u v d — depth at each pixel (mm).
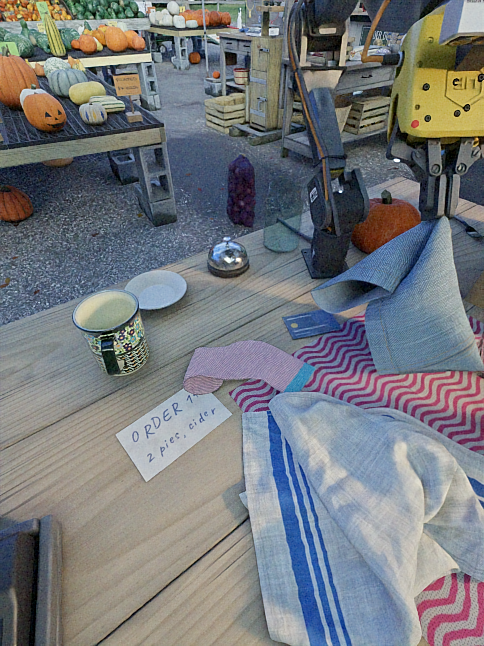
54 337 537
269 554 329
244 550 332
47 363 500
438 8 297
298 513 343
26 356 510
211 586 313
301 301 599
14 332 546
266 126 4076
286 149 3701
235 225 2662
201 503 362
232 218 2668
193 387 463
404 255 370
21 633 258
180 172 3447
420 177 348
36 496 369
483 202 2932
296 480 371
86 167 3528
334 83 575
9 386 471
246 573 319
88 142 2055
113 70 6022
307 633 283
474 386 468
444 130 311
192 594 309
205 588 312
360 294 483
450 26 254
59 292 2066
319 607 299
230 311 581
